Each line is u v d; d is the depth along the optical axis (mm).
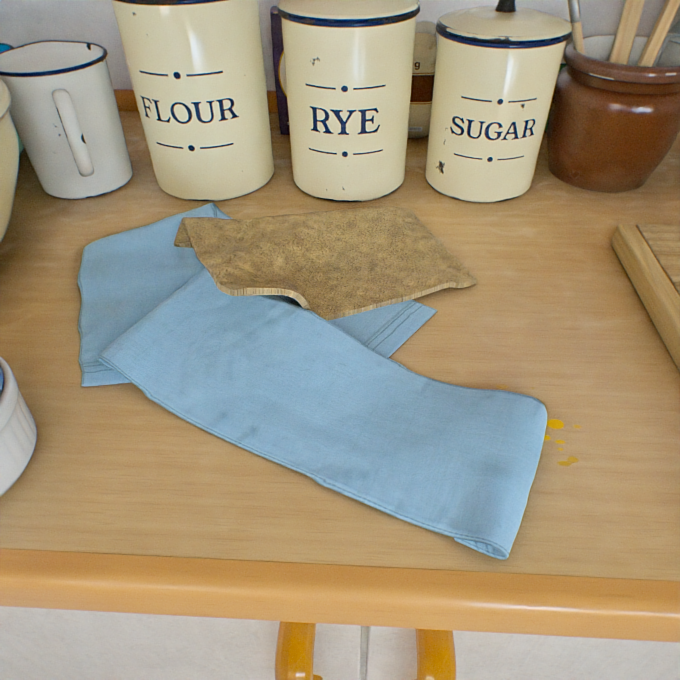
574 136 493
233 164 494
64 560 253
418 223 466
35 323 382
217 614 258
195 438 305
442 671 281
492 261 434
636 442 300
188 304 378
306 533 262
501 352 355
